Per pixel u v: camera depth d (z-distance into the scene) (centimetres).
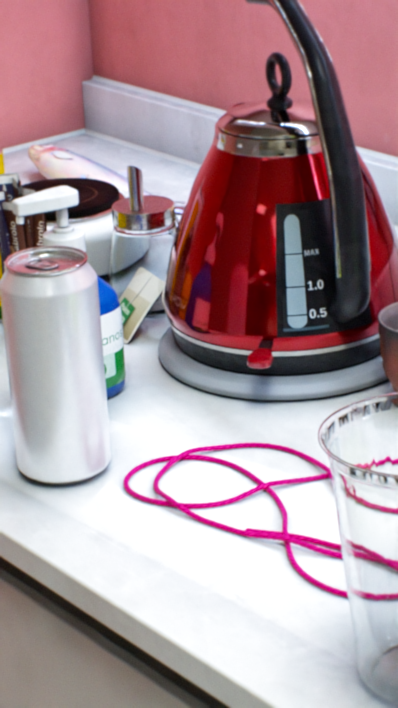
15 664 125.7
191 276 134.8
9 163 196.5
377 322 134.0
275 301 131.4
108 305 133.1
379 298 134.0
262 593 107.9
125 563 112.2
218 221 132.9
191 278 134.8
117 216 149.8
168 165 192.6
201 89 190.0
